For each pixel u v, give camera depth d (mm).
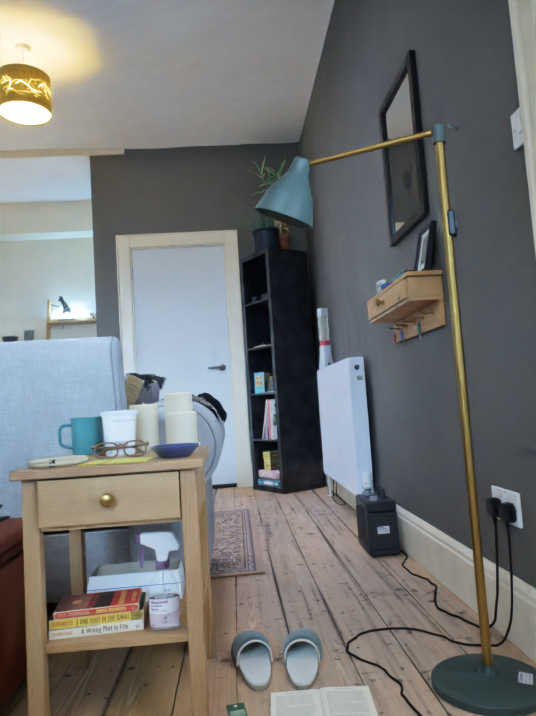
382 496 2498
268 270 4276
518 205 1367
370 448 2878
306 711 1214
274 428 4258
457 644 1511
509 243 1420
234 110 4350
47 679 1201
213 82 3955
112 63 3661
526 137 1261
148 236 4789
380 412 2763
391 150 2300
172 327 4755
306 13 3327
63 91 3943
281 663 1463
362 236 2912
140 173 4849
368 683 1333
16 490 1762
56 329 6000
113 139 4682
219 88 4035
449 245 1355
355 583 2056
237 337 4758
